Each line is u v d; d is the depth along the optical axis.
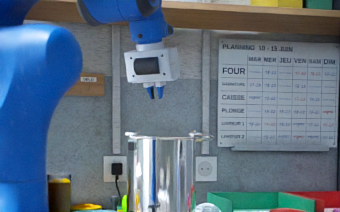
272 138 2.211
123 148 2.109
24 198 1.016
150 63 1.557
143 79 1.597
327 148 2.216
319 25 2.034
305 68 2.217
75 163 2.077
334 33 2.184
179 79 2.132
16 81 0.978
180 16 1.902
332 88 2.246
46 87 0.985
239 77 2.166
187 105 2.146
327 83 2.240
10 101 0.988
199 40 2.137
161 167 1.570
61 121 2.056
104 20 1.484
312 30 2.127
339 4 1.904
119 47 2.065
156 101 2.121
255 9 1.838
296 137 2.231
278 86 2.200
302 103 2.225
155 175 1.572
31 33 0.974
